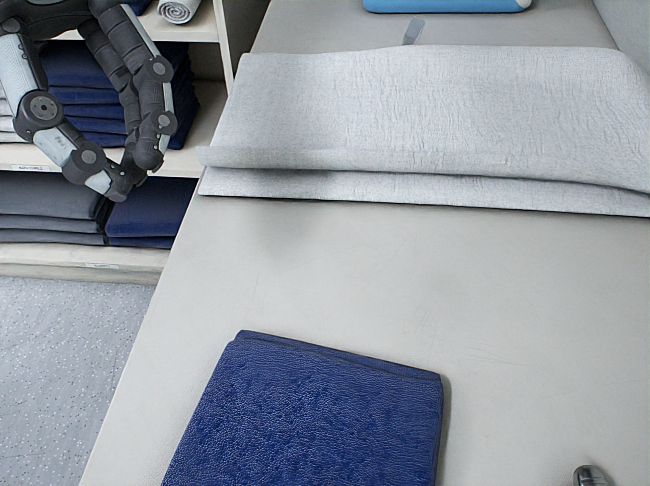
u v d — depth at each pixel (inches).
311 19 41.47
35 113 15.03
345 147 29.17
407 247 25.29
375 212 26.92
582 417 19.50
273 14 42.20
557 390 20.24
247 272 24.44
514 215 26.59
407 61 33.91
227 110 31.61
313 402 18.82
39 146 15.69
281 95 32.70
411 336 21.99
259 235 26.00
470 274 24.12
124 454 18.90
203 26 47.14
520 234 25.72
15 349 64.91
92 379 62.01
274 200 27.65
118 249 69.06
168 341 22.04
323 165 27.38
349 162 27.07
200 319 22.75
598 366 20.88
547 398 20.03
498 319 22.46
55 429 57.98
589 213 26.59
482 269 24.30
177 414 19.88
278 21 41.35
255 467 17.37
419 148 29.00
